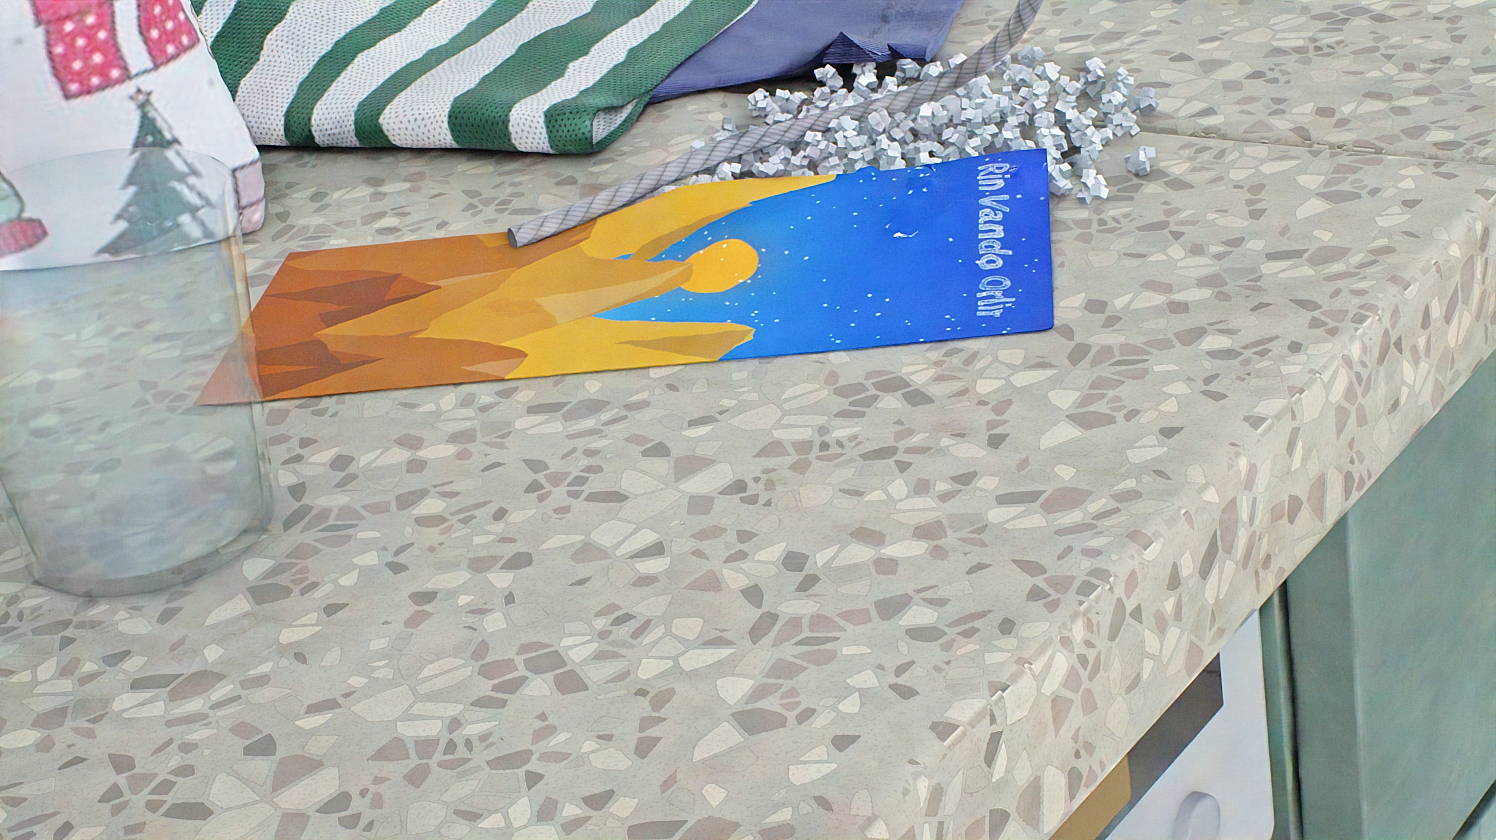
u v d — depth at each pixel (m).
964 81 0.603
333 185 0.652
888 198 0.572
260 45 0.695
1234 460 0.465
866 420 0.497
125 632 0.466
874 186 0.581
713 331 0.541
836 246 0.560
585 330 0.551
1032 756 0.420
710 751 0.406
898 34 0.674
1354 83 0.612
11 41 0.589
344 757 0.420
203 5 0.712
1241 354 0.498
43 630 0.472
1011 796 0.416
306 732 0.428
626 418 0.513
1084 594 0.431
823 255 0.559
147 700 0.444
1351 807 0.665
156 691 0.447
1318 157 0.577
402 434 0.521
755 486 0.480
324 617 0.461
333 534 0.488
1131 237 0.554
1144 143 0.599
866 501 0.469
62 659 0.461
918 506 0.465
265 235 0.629
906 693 0.412
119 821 0.413
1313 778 0.668
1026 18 0.584
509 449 0.508
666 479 0.488
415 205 0.632
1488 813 0.737
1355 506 0.627
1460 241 0.533
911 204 0.567
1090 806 0.563
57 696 0.450
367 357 0.555
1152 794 0.588
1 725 0.444
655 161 0.635
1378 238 0.535
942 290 0.542
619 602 0.450
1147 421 0.480
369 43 0.692
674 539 0.467
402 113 0.656
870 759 0.398
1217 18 0.665
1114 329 0.516
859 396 0.506
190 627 0.465
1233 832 0.627
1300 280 0.523
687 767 0.403
